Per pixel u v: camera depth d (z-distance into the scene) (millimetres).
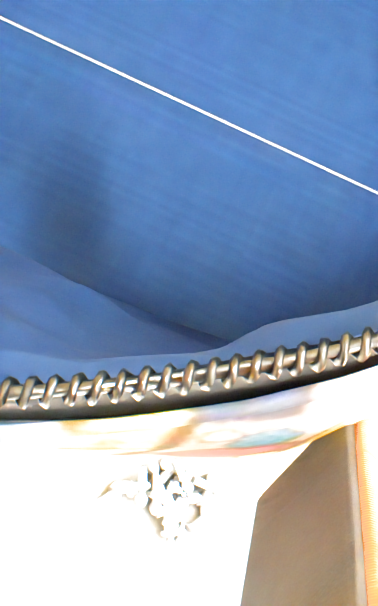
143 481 476
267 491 138
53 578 457
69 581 459
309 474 132
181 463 487
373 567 111
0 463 457
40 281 189
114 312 191
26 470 461
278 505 133
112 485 473
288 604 115
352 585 108
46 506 462
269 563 125
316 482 129
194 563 484
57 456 468
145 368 105
